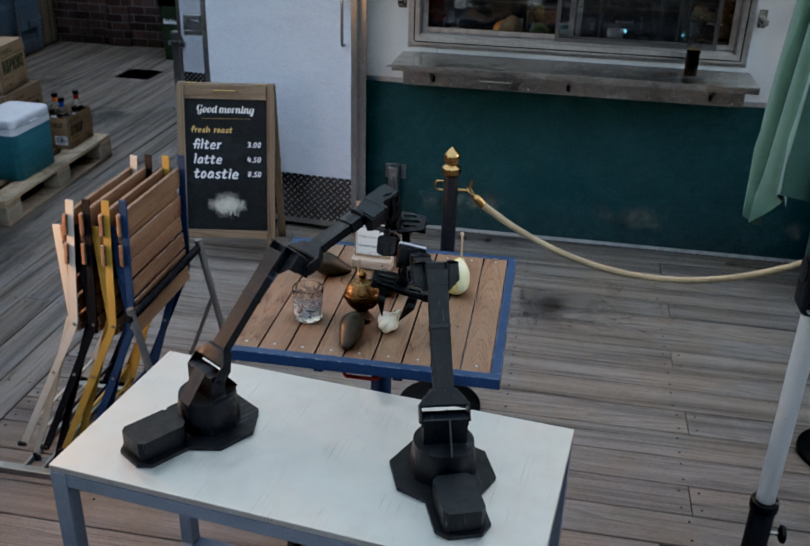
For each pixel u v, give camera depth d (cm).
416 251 207.3
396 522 170.5
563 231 469.1
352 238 468.4
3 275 420.7
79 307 268.5
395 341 227.8
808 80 175.9
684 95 419.6
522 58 425.1
